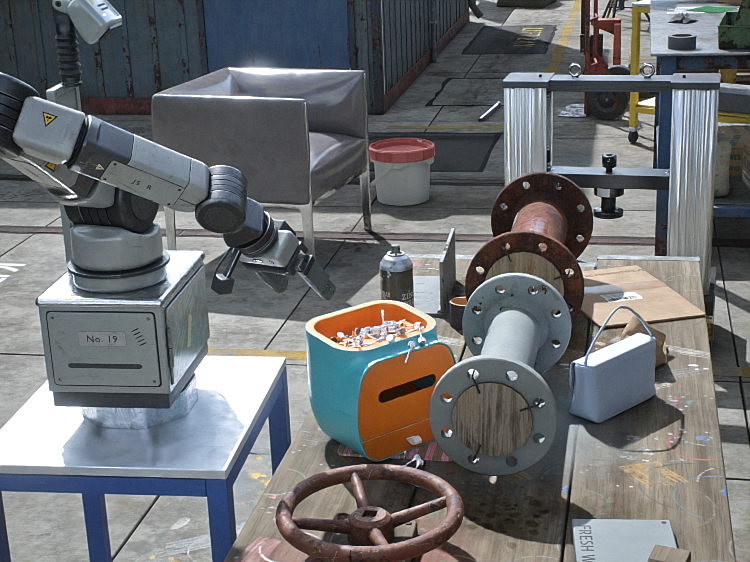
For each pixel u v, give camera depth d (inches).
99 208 80.93
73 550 132.33
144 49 340.90
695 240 170.25
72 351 82.56
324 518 74.85
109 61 343.78
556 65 393.06
